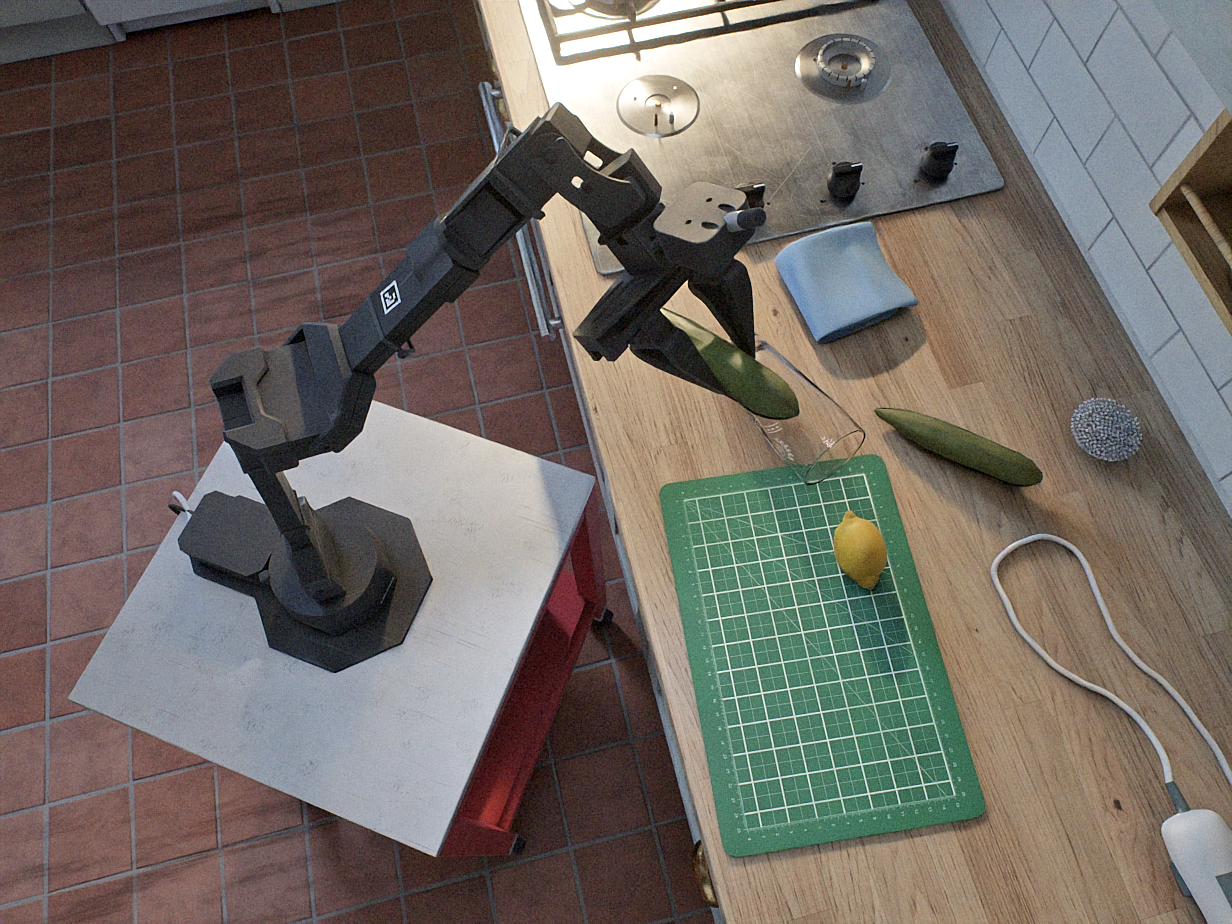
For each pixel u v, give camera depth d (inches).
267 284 84.18
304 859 64.10
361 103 93.13
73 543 73.96
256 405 27.49
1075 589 34.79
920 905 30.43
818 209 42.06
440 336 81.60
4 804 65.83
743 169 43.09
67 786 66.32
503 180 22.86
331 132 91.58
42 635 70.90
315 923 62.48
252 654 41.84
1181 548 35.40
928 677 33.38
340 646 41.58
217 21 98.30
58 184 89.31
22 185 89.34
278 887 63.38
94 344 81.76
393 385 79.64
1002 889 30.59
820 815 31.50
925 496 36.43
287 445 27.11
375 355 26.73
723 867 30.98
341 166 89.81
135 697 41.11
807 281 39.15
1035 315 39.84
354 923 62.40
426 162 89.94
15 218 87.68
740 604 34.60
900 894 30.57
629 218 23.49
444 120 92.04
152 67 95.62
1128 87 36.27
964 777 31.95
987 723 32.80
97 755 67.19
